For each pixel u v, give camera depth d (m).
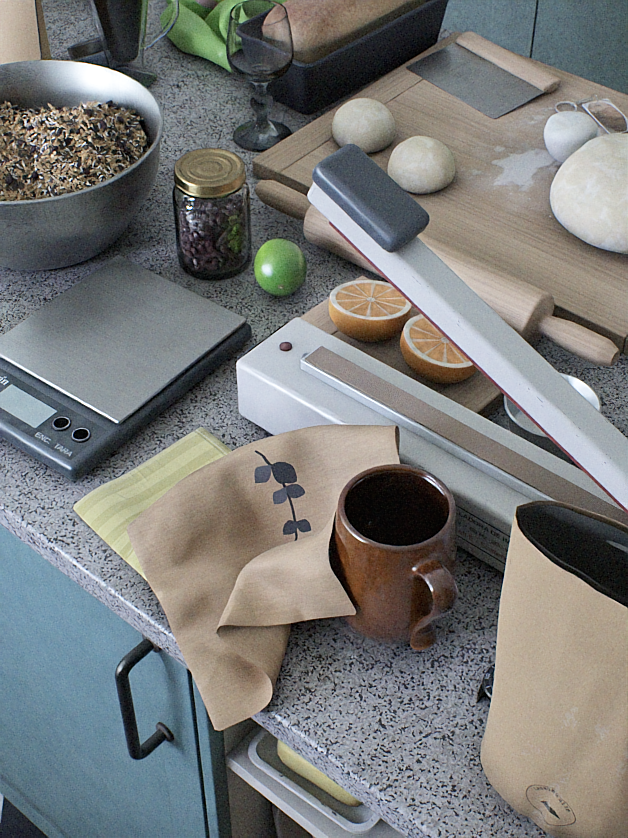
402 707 0.923
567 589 0.711
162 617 0.980
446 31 1.646
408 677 0.941
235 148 1.449
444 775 0.884
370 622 0.923
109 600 1.011
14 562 1.256
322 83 1.475
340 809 1.146
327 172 0.915
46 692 1.409
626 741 0.755
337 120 1.398
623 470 0.894
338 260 1.301
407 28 1.543
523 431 1.064
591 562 0.755
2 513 1.066
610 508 0.950
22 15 1.372
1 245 1.212
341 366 1.062
